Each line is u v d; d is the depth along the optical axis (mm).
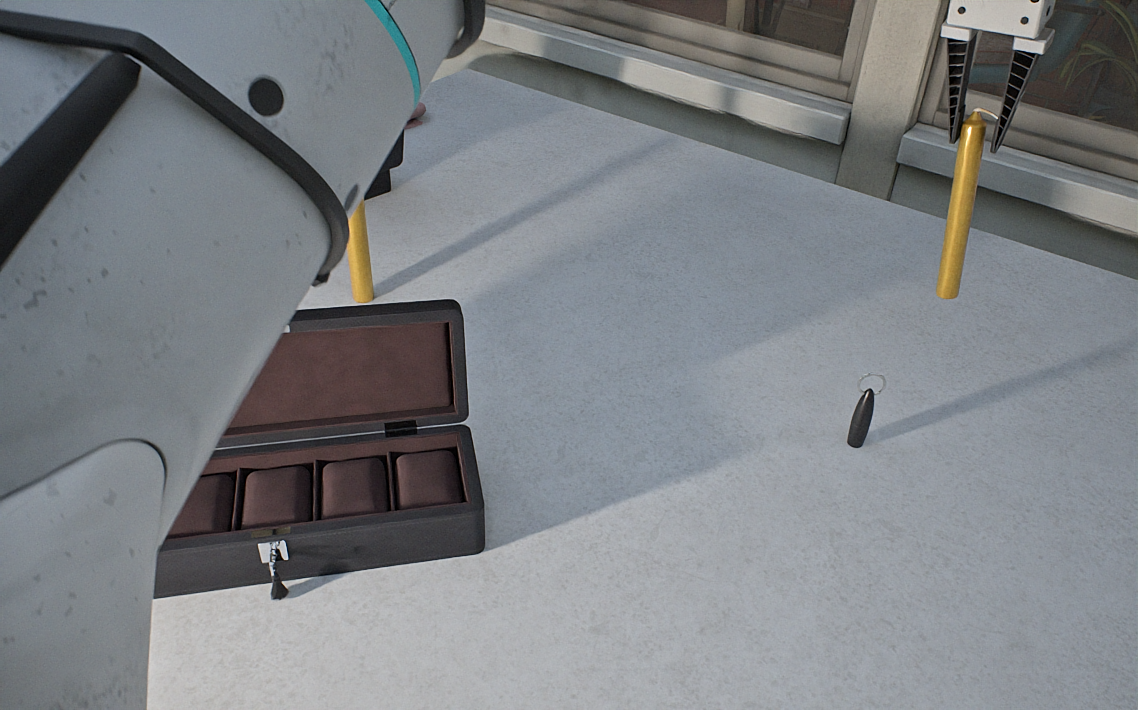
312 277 234
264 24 196
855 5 1405
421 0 228
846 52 1447
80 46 174
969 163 859
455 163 1271
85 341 178
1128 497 830
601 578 712
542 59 1686
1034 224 1363
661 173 1294
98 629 182
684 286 1060
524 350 939
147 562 196
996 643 690
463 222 1141
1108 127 1284
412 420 758
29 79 175
